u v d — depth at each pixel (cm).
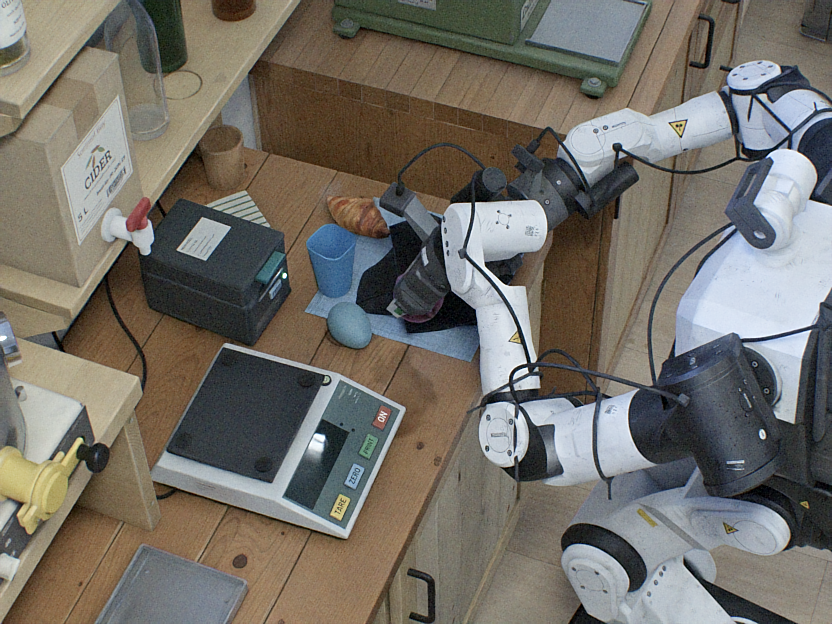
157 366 233.4
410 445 223.0
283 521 214.9
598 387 303.4
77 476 182.5
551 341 297.5
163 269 230.5
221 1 226.2
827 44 405.7
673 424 174.0
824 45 405.4
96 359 234.5
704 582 279.6
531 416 190.0
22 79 166.2
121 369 233.2
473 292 195.2
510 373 178.6
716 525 212.0
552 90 266.4
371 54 273.6
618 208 267.1
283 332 237.3
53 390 190.7
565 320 291.8
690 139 224.2
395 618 228.3
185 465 213.2
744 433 170.9
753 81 218.1
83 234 186.3
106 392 190.4
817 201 194.9
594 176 223.6
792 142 208.6
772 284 181.8
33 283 190.2
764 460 171.6
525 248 199.8
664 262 354.8
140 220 188.3
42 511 164.2
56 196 178.0
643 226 309.7
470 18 266.8
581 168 222.7
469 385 229.9
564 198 221.9
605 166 223.6
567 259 280.0
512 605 297.3
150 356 234.7
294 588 207.8
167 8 225.5
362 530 213.7
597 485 243.5
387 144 276.6
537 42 267.0
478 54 271.0
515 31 266.0
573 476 187.1
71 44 170.3
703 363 170.7
